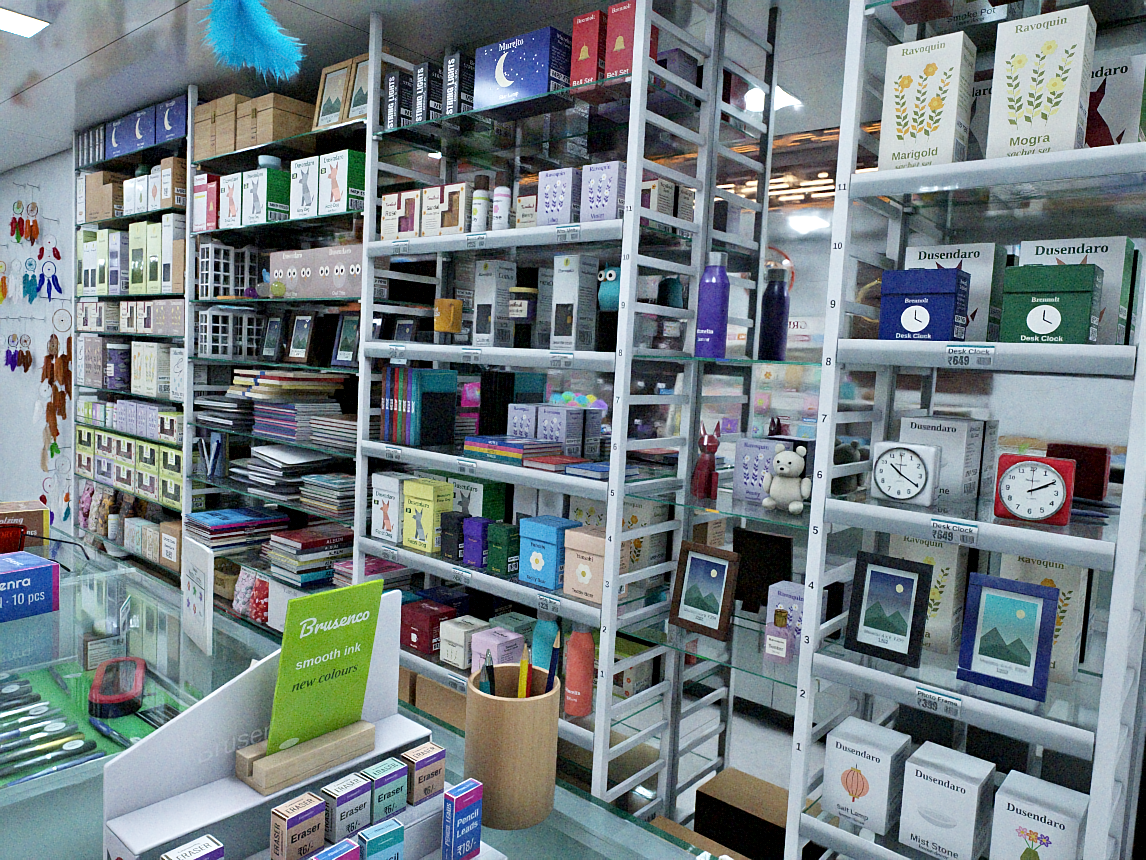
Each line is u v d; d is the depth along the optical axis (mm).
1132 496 1127
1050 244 1336
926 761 1377
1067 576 1336
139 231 3268
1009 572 1391
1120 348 1131
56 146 4017
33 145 4022
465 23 2266
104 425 3574
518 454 1976
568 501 2091
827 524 1436
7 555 1302
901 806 1465
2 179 4759
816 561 1429
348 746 679
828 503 1412
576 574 1832
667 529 1890
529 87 1875
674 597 1806
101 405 3580
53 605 1268
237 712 649
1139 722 1376
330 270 2518
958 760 1386
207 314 2950
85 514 3764
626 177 1676
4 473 4887
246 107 2699
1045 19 1207
